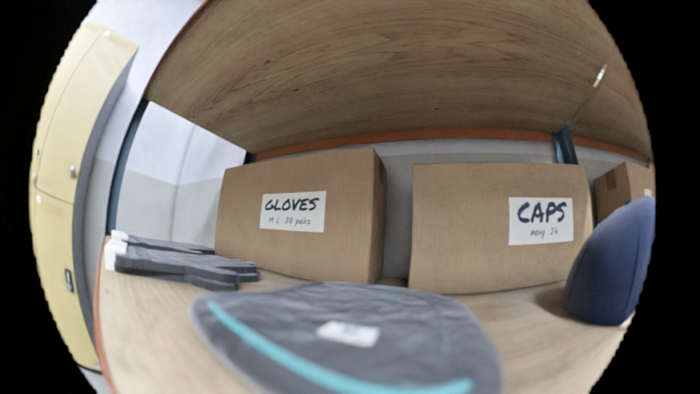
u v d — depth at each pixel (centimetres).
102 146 46.4
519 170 23.9
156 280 14.7
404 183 48.8
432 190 30.2
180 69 24.5
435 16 16.8
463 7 13.5
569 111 20.2
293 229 39.1
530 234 21.2
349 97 39.2
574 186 17.3
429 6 15.4
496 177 25.8
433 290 26.6
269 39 23.2
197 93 33.6
